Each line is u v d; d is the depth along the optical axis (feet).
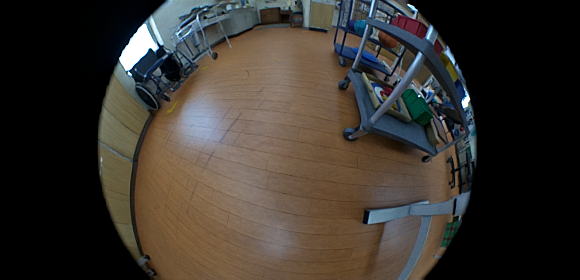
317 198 1.287
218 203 1.272
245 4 3.932
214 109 1.941
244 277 0.771
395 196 1.151
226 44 4.559
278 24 7.370
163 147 1.682
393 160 1.393
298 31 4.768
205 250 0.920
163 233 0.831
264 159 1.507
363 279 0.561
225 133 1.695
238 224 1.167
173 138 1.753
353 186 1.309
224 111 1.890
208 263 0.801
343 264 0.834
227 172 1.447
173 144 1.688
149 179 1.331
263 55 2.836
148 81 1.126
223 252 0.957
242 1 3.300
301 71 2.295
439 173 1.006
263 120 1.751
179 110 2.123
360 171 1.379
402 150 1.447
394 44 1.069
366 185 1.294
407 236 0.727
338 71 2.340
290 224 1.172
